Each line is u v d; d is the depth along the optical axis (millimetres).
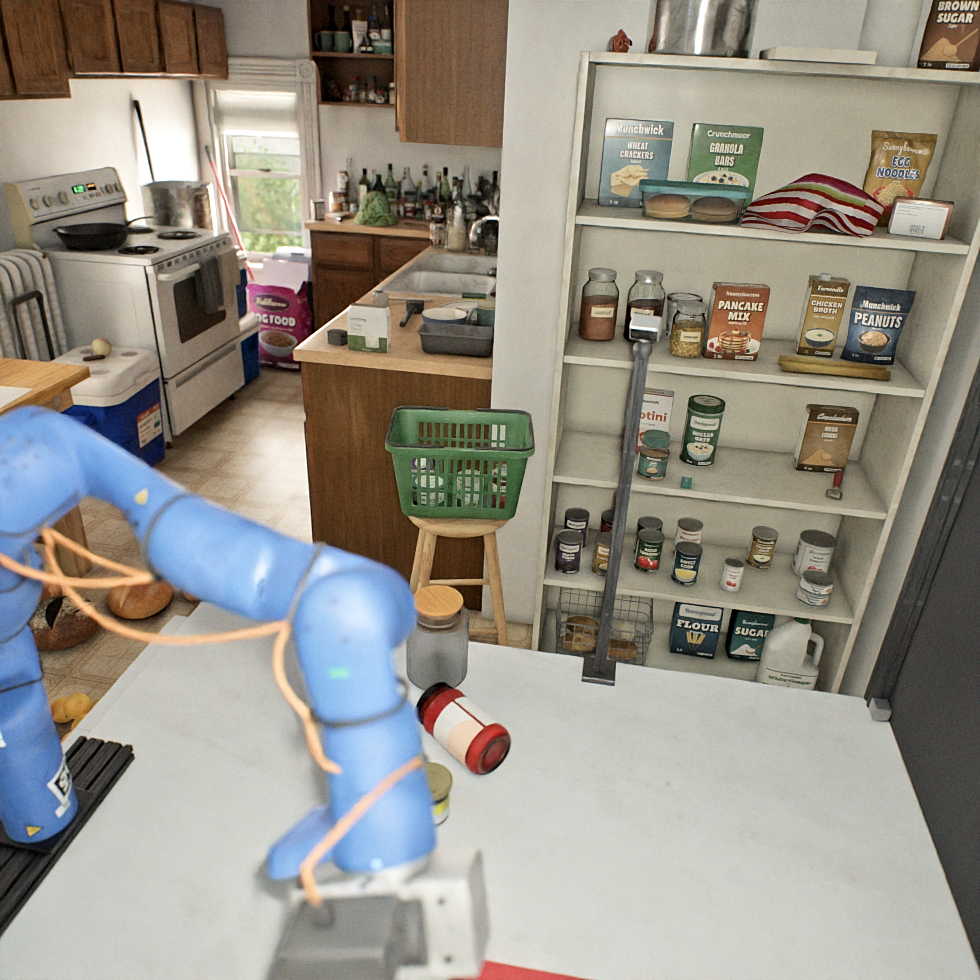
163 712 1299
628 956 965
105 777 1137
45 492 614
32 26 3135
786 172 1972
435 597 1340
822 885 1062
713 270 2111
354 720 534
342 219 4537
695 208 1797
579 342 2059
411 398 2488
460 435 2518
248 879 1036
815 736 1312
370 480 2652
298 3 4584
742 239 2063
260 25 4673
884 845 1123
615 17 1896
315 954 447
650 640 2390
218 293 3907
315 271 4661
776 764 1254
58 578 604
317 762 1220
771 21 1845
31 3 3113
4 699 962
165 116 4656
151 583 2722
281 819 1123
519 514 2575
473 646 1486
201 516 584
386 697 537
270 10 4627
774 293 2110
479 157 4808
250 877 1039
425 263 3712
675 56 1623
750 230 1752
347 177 4859
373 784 535
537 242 2172
